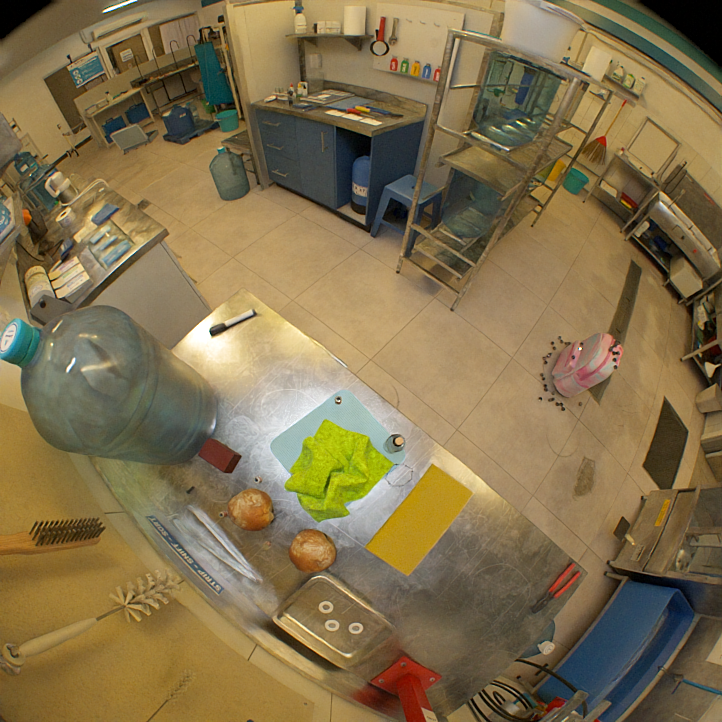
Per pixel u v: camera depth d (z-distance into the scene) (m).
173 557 0.520
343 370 0.744
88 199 0.996
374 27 0.720
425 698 0.426
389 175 1.525
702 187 1.024
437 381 1.636
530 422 1.576
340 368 0.745
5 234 0.415
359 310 1.752
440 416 1.584
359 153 1.516
